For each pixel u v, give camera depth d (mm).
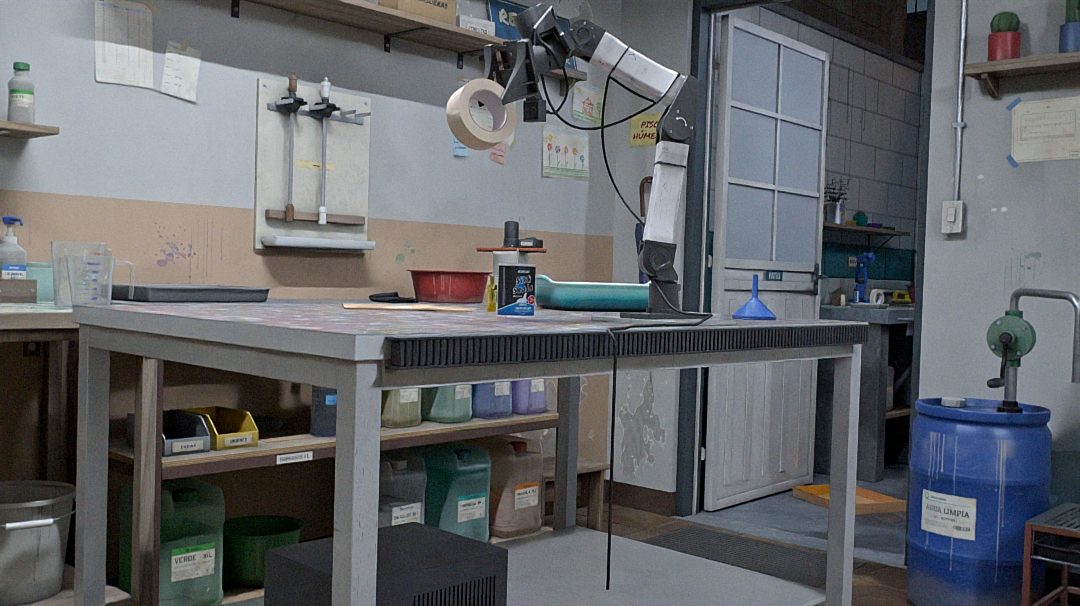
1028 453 2955
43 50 2646
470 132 1847
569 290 2511
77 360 2697
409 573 1783
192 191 2966
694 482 4249
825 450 5234
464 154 3740
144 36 2838
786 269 4677
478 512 3289
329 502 3368
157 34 2869
